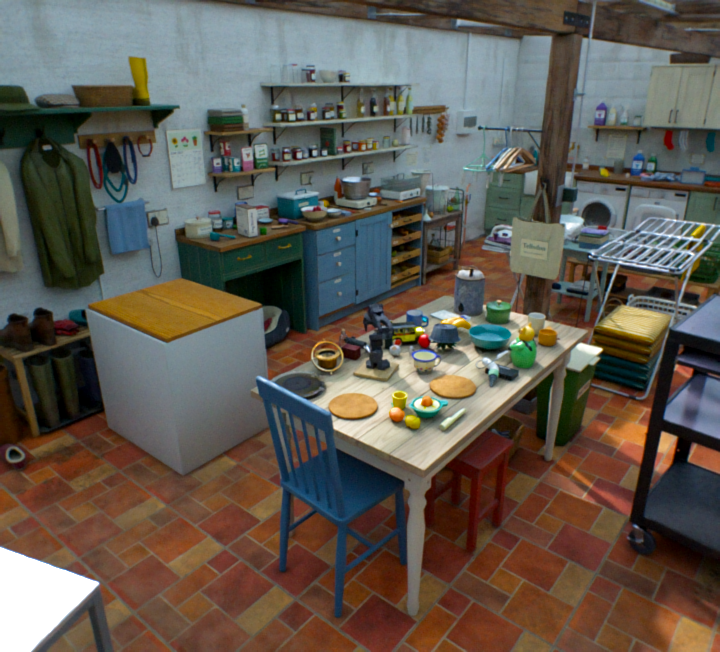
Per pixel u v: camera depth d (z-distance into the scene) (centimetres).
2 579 136.6
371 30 536.5
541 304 344.1
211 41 413.3
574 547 264.8
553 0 269.4
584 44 707.5
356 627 225.9
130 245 390.9
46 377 340.4
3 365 333.4
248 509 288.2
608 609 233.6
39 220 337.0
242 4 425.6
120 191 387.3
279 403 210.9
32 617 126.9
